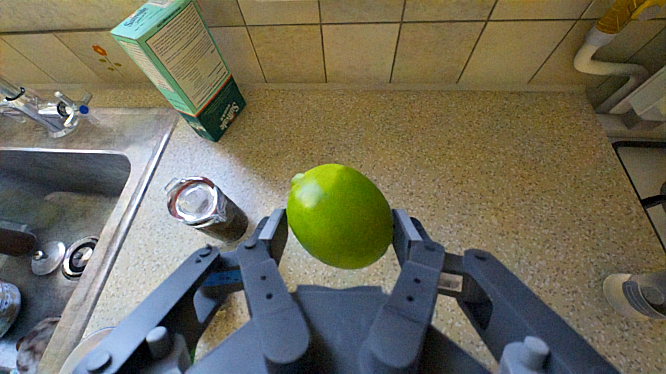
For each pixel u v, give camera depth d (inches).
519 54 13.85
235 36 14.51
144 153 15.70
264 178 14.29
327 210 4.96
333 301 3.27
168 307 3.18
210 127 14.75
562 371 2.42
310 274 11.73
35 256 19.00
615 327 9.86
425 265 3.85
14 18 15.17
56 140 16.80
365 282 11.38
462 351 2.63
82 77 18.52
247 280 3.34
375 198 5.29
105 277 12.33
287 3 12.63
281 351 2.31
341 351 2.63
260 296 3.07
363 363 2.47
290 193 5.89
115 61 16.90
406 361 2.19
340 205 4.94
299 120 16.02
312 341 2.71
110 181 19.81
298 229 5.35
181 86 12.05
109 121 17.25
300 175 6.12
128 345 2.70
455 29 12.99
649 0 9.16
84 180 20.14
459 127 14.80
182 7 10.72
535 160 13.44
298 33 14.00
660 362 9.25
